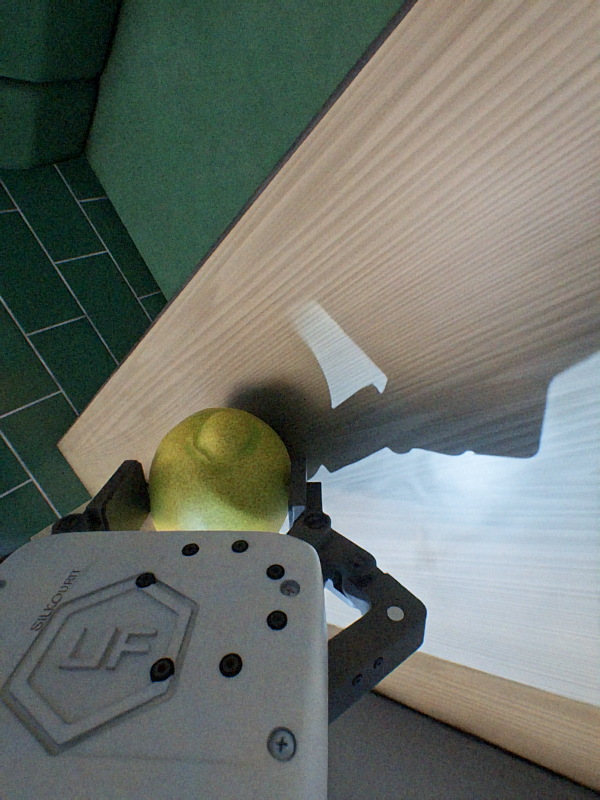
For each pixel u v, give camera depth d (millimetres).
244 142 481
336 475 202
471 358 128
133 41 528
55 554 120
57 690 84
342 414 178
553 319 109
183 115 526
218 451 170
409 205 119
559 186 95
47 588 108
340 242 139
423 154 110
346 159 124
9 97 531
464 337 127
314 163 132
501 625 176
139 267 762
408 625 117
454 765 222
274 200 148
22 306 626
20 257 641
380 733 258
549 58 86
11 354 601
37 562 117
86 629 96
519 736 206
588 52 82
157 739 74
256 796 67
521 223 103
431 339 134
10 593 107
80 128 649
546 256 103
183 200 598
